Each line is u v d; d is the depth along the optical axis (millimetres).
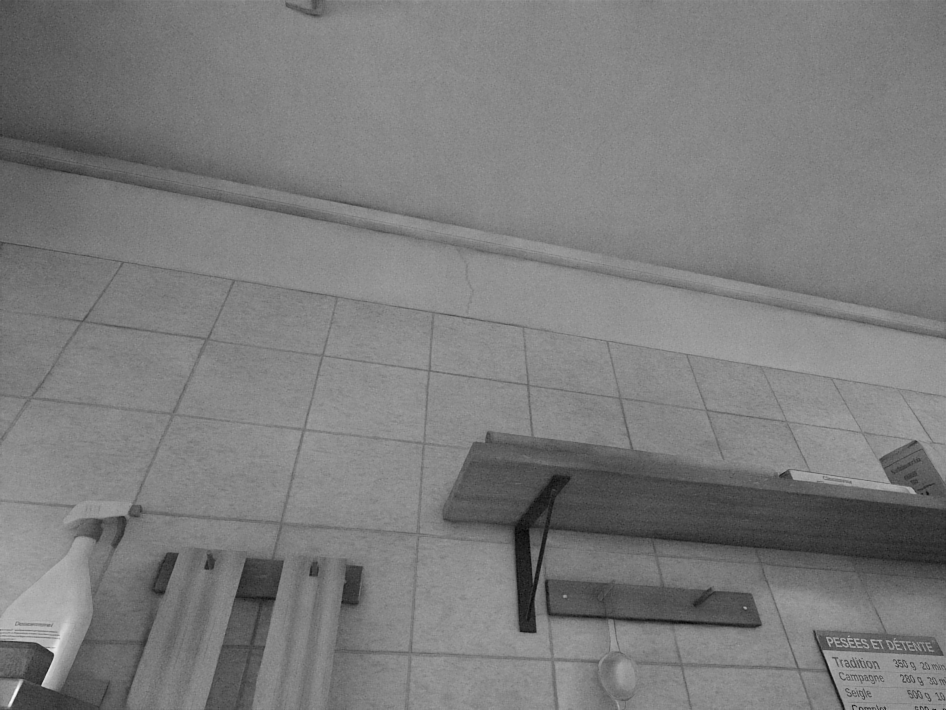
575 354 1378
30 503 851
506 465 826
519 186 1513
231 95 1309
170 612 751
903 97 1321
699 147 1423
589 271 1641
